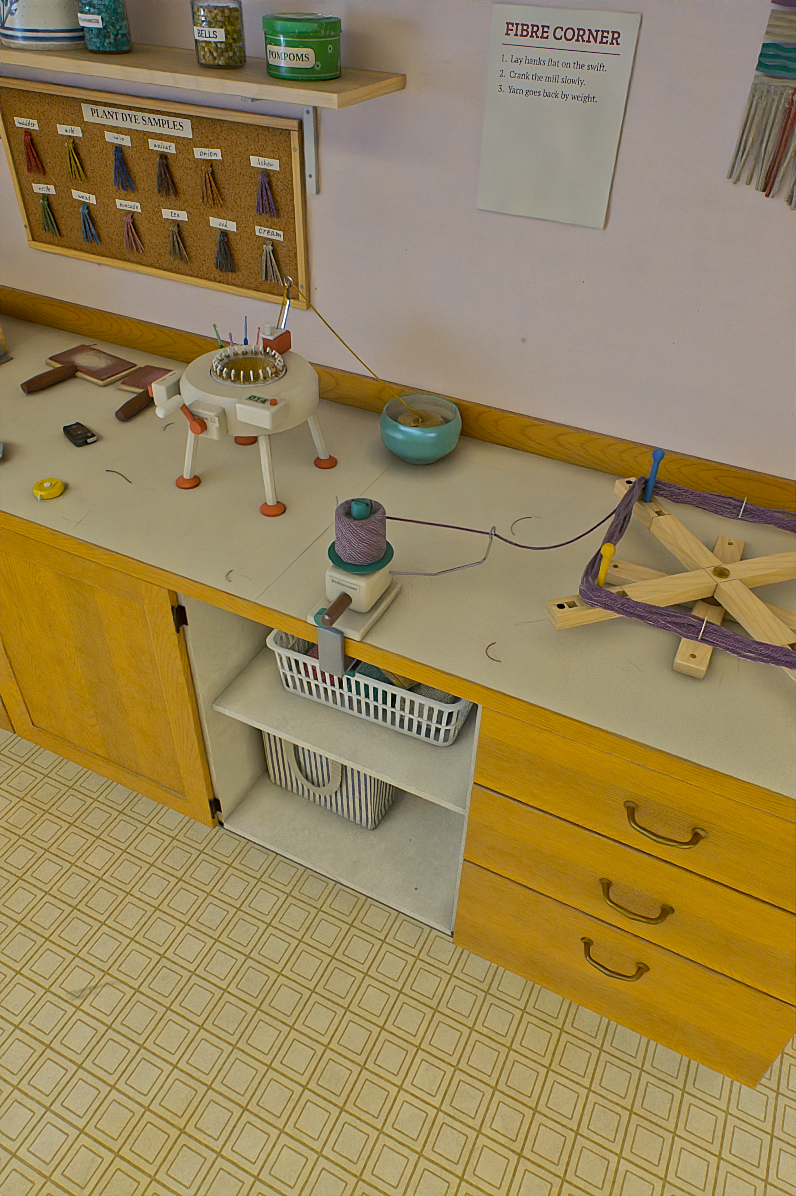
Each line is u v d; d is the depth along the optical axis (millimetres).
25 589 1620
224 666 1624
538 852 1347
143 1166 1433
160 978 1678
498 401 1610
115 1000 1643
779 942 1211
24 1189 1404
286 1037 1598
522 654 1183
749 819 1102
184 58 1401
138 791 1885
